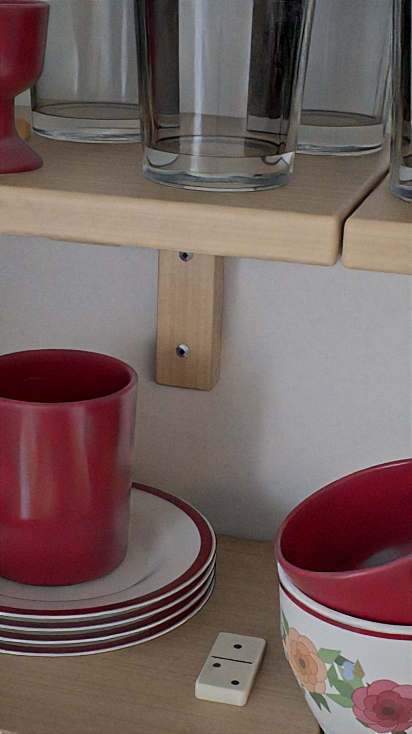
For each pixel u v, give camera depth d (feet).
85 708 1.785
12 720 1.752
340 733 1.694
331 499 1.811
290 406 2.217
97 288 2.253
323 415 2.205
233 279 2.173
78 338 2.295
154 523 2.113
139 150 1.752
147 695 1.821
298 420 2.221
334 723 1.686
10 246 2.276
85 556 1.930
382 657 1.578
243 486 2.294
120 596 1.860
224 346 2.218
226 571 2.188
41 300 2.292
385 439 2.186
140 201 1.427
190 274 2.119
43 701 1.798
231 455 2.281
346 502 1.819
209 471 2.304
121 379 2.011
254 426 2.250
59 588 1.943
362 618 1.582
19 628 1.787
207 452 2.293
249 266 2.158
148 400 2.294
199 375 2.173
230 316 2.196
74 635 1.815
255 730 1.749
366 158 1.756
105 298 2.254
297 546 1.761
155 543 2.072
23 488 1.872
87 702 1.799
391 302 2.106
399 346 2.126
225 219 1.402
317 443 2.225
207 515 2.334
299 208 1.406
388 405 2.165
